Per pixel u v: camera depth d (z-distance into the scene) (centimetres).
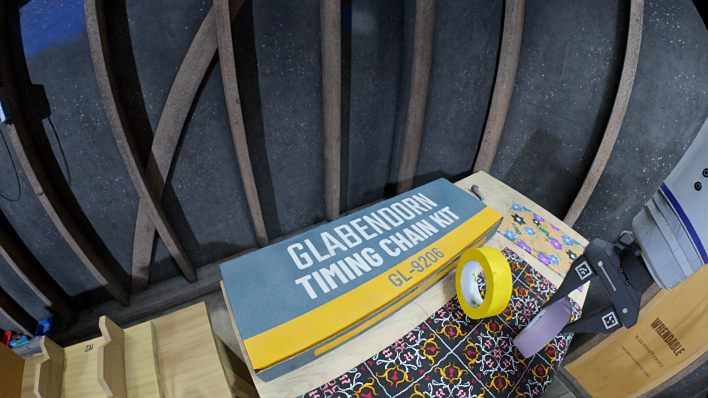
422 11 71.8
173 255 88.8
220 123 80.2
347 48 87.2
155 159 71.7
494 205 58.8
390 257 38.3
